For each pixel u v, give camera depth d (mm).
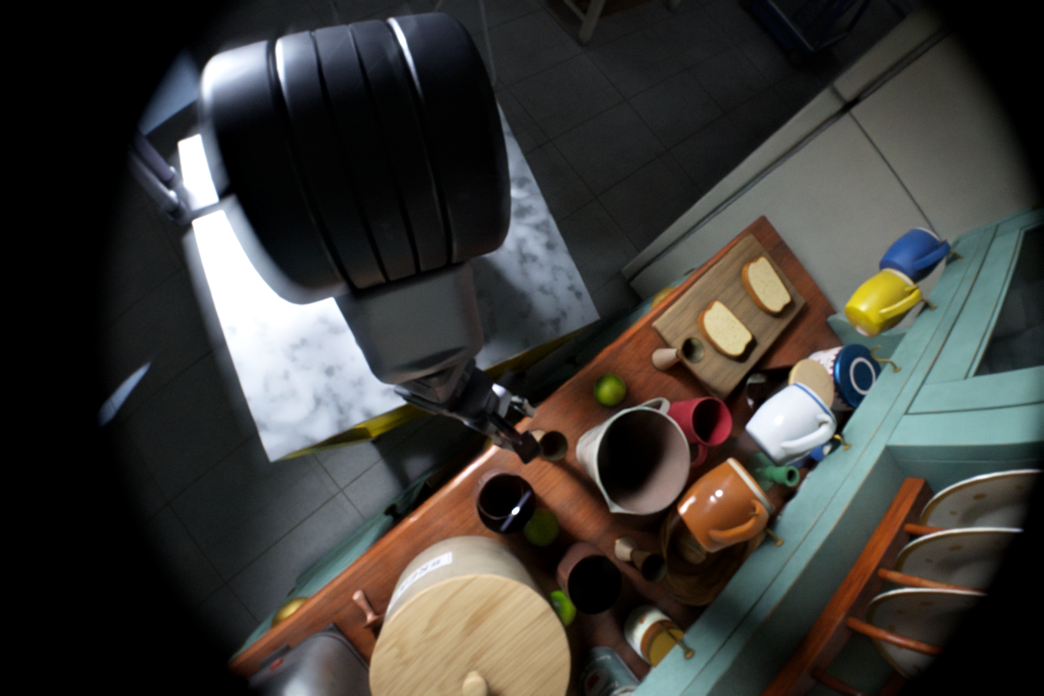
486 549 584
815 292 960
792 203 995
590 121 1969
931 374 425
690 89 2203
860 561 351
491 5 1960
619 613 688
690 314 827
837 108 781
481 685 413
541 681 456
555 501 699
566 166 1879
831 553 351
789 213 1019
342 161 99
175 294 1328
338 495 1364
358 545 1002
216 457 1273
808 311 941
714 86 2263
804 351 914
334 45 99
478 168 115
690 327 821
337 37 101
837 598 336
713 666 313
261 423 596
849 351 818
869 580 331
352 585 587
